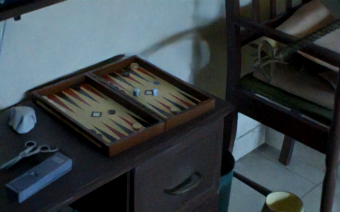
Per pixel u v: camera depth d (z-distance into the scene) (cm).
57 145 193.6
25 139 195.4
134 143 194.9
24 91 214.3
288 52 218.9
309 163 309.0
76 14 221.7
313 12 269.0
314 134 234.4
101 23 230.6
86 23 225.7
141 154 192.2
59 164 180.7
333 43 244.2
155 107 212.3
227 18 249.6
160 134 201.0
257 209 281.1
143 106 207.6
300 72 241.5
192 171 214.2
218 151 221.7
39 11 210.7
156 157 199.6
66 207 216.8
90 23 227.0
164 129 202.5
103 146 190.3
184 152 208.3
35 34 211.8
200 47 272.2
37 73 216.2
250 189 292.2
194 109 208.4
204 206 223.9
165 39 255.9
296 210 235.2
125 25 239.0
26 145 191.7
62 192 175.8
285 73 242.8
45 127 201.2
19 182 173.9
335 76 231.9
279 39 234.4
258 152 316.2
